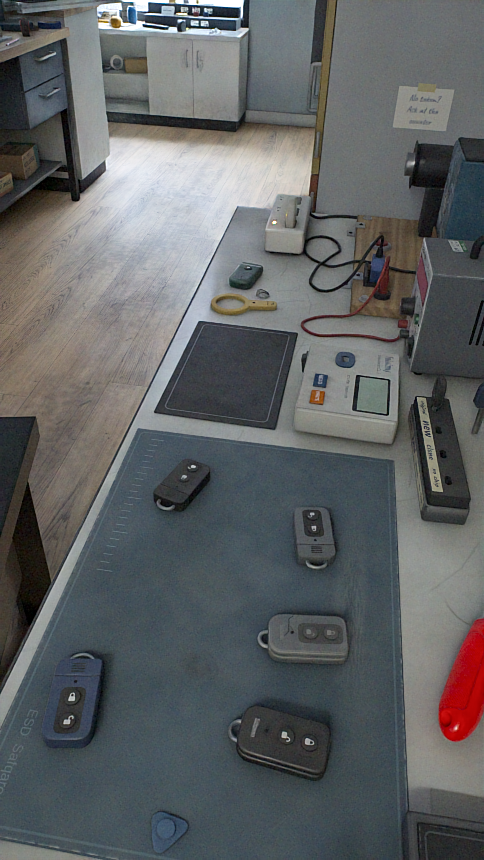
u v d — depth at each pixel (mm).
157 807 447
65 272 3052
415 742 491
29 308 2770
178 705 505
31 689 511
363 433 753
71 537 1776
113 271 3078
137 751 476
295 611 576
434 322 826
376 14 1209
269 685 520
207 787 458
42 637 548
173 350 914
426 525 667
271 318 996
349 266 1153
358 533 652
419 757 482
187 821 441
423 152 1131
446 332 832
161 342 2590
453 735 476
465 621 577
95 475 1973
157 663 532
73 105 3583
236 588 594
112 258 3191
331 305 1036
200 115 5013
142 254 3240
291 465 729
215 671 528
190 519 659
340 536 648
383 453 754
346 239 1249
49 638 547
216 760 473
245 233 1256
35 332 2617
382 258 1039
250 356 903
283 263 1154
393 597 592
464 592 602
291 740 469
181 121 5110
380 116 1312
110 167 4300
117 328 2664
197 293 1053
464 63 1234
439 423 743
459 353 848
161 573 604
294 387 853
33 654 537
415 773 473
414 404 786
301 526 638
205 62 4784
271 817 444
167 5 4923
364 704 511
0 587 1290
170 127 5136
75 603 575
